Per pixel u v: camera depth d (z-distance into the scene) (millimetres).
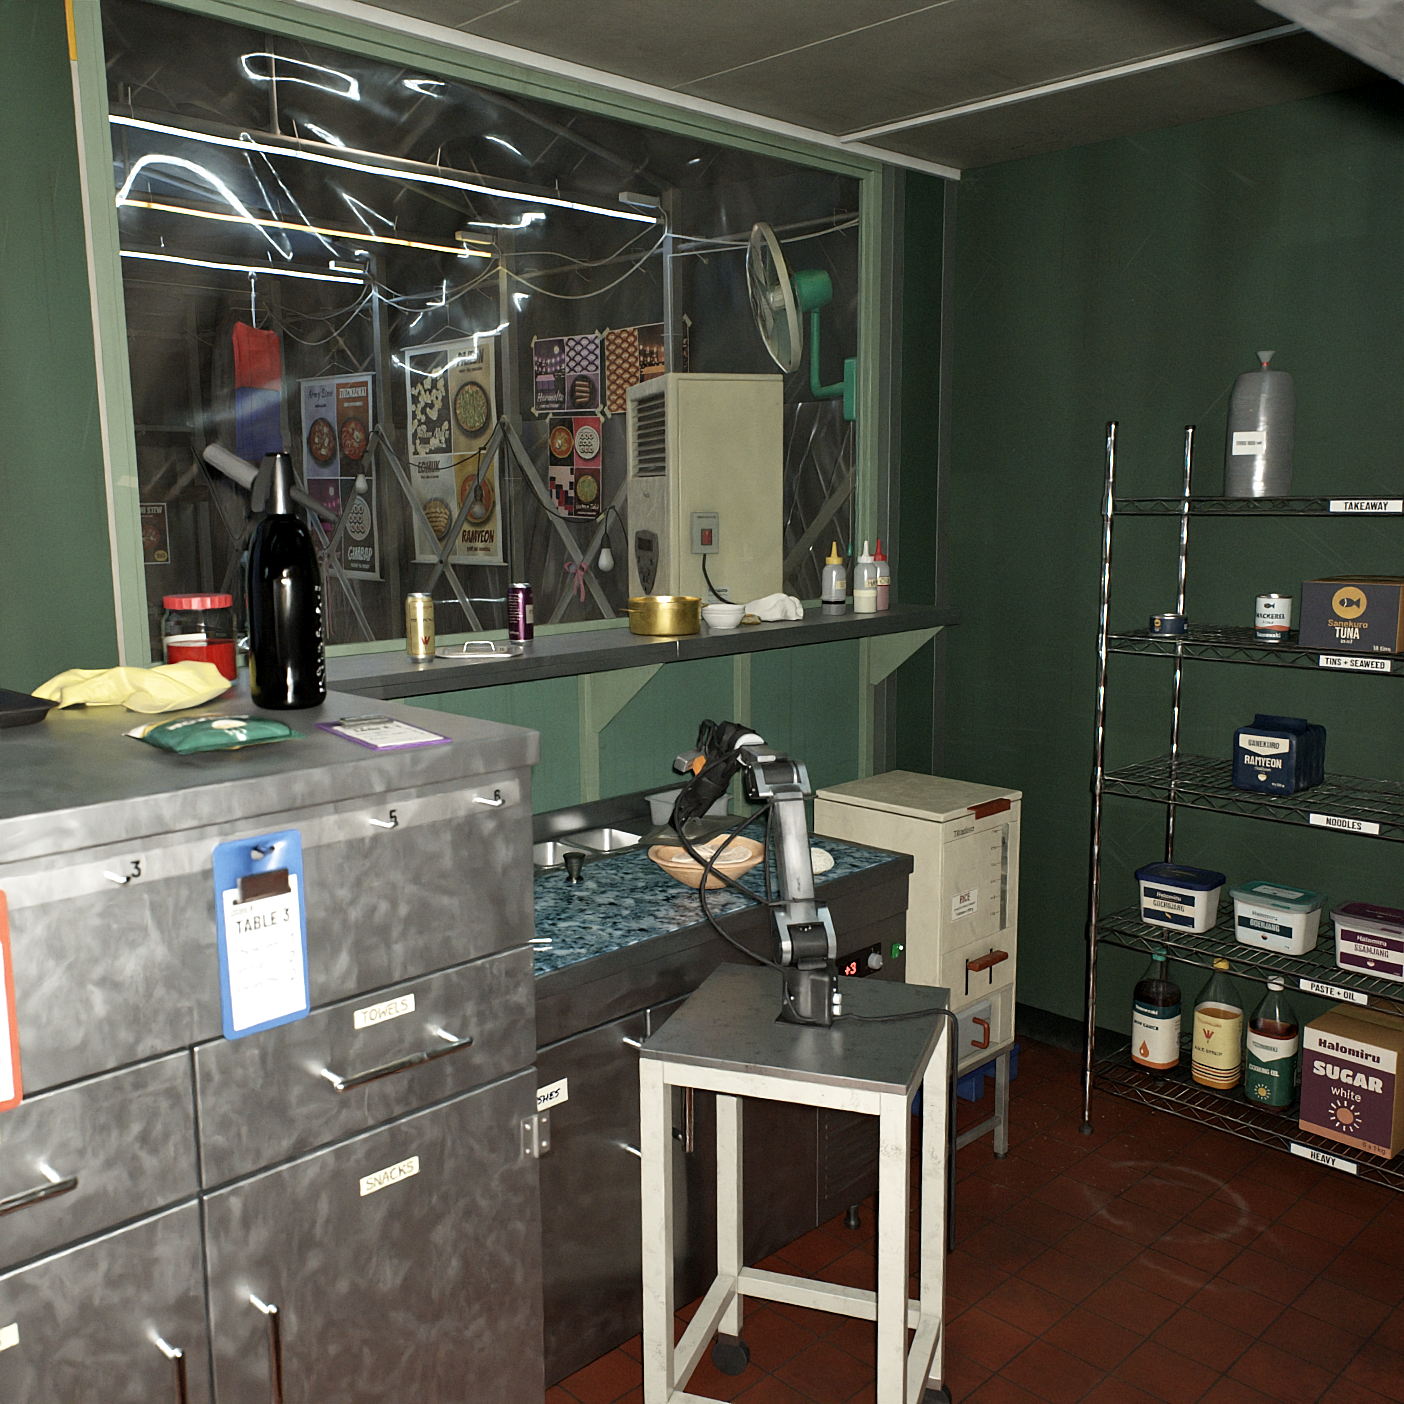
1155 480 3622
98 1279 1232
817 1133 2788
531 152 4559
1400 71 718
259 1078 1323
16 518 2259
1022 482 3906
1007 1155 3386
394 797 1398
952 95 3180
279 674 1636
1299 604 3394
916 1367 2255
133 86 4481
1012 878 3252
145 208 5658
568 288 5414
